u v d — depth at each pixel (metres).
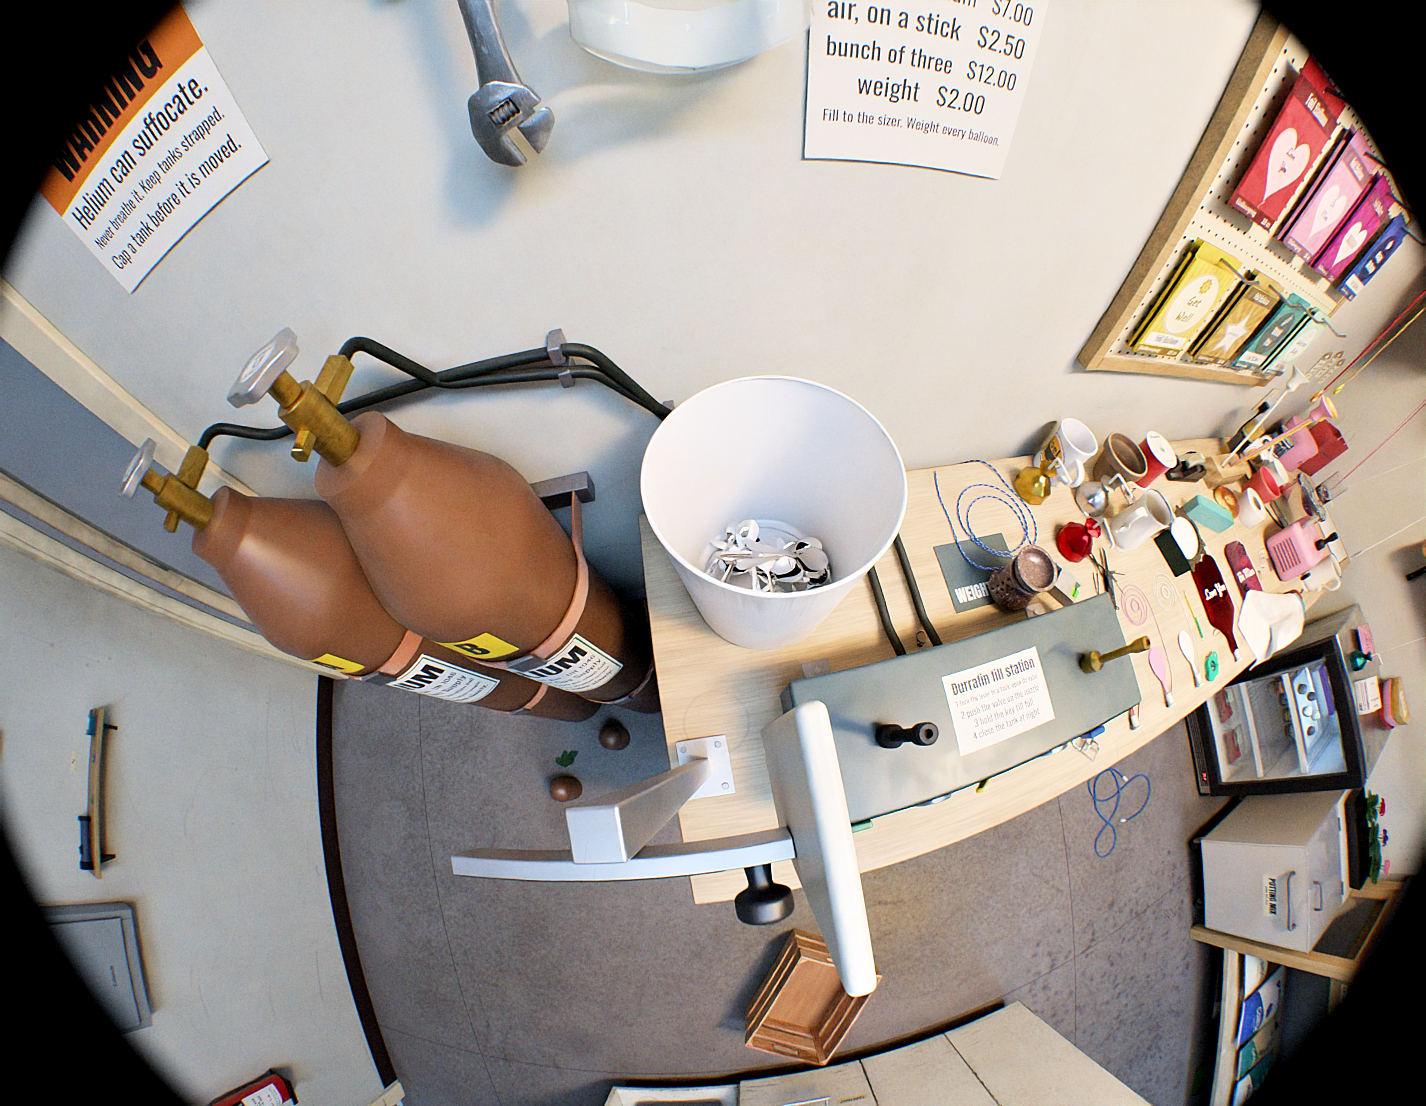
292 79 0.094
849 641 0.626
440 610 0.375
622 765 1.378
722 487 0.606
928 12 0.138
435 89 0.156
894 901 1.118
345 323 0.306
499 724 1.445
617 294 0.381
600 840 0.143
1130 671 0.441
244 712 0.966
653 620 0.656
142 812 0.409
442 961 1.019
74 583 0.357
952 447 0.729
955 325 0.465
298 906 0.836
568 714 1.255
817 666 0.610
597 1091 0.786
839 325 0.458
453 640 0.419
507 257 0.313
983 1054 0.608
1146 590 0.612
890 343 0.490
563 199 0.277
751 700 0.600
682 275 0.374
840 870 0.080
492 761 1.386
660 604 0.666
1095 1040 0.638
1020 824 1.172
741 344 0.469
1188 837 0.970
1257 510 0.596
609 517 0.764
